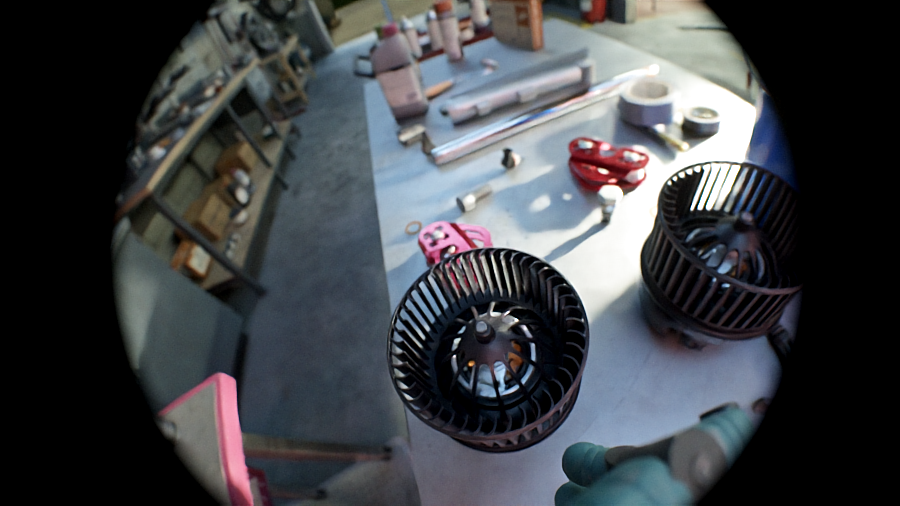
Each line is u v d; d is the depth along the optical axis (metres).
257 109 2.546
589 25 3.375
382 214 0.582
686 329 0.266
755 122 0.305
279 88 4.280
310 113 3.705
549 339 0.280
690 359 0.297
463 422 0.206
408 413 0.340
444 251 0.454
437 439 0.315
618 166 0.447
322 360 1.408
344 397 1.265
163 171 1.236
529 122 0.622
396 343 0.231
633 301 0.355
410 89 0.761
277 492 0.716
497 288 0.314
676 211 0.296
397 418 1.159
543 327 0.275
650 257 0.283
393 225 0.553
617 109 0.613
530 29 0.885
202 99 1.956
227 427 0.380
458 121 0.724
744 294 0.194
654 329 0.328
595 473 0.085
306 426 1.218
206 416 0.392
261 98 2.543
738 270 0.226
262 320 1.668
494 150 0.623
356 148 2.698
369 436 1.138
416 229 0.531
